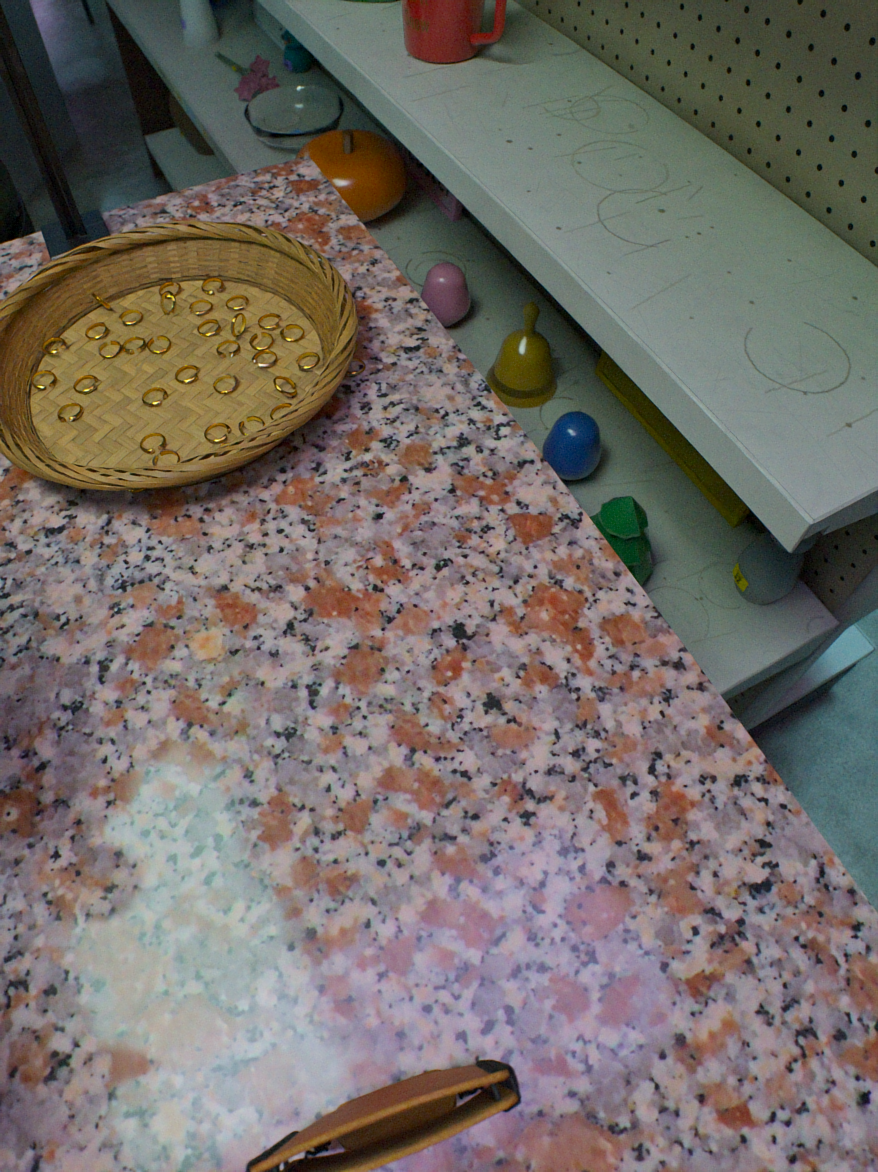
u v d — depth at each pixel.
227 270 0.686
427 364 0.639
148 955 0.402
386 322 0.666
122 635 0.503
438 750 0.467
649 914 0.419
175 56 1.477
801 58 0.586
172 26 1.554
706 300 0.573
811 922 0.416
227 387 0.618
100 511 0.555
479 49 0.788
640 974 0.402
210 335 0.648
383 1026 0.387
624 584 0.531
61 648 0.497
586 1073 0.377
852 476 0.485
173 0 1.628
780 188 0.660
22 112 0.603
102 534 0.545
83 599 0.516
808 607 0.828
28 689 0.481
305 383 0.622
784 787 0.457
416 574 0.532
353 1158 0.295
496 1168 0.355
